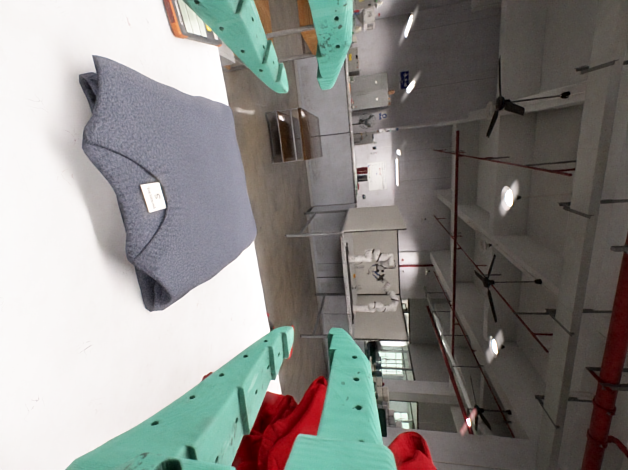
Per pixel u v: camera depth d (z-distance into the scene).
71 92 0.299
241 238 0.573
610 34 2.715
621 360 3.042
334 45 0.102
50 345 0.267
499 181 6.635
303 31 1.848
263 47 0.113
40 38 0.273
